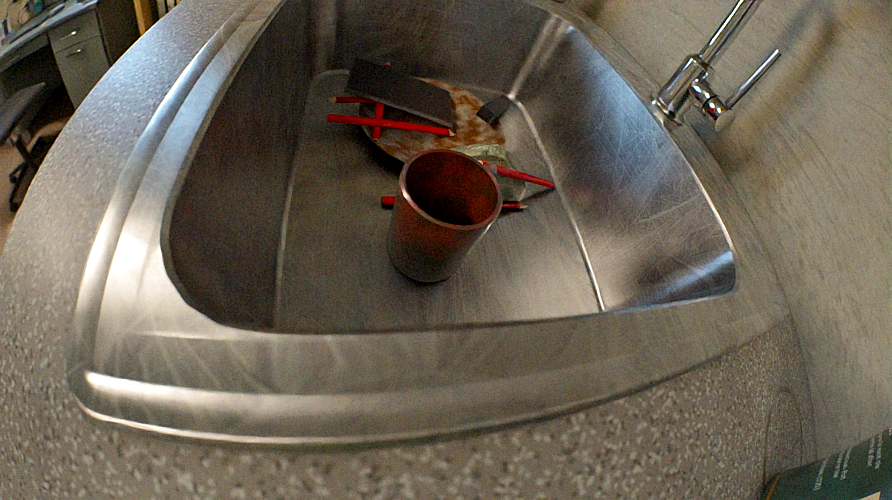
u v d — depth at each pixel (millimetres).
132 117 118
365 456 85
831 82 124
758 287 194
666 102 288
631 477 99
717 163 297
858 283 126
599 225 365
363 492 80
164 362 77
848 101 110
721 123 236
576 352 119
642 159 301
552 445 101
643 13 367
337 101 361
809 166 180
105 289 78
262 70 199
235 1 204
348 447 84
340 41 401
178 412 71
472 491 87
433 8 381
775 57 152
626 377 117
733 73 253
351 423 86
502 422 98
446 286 315
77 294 72
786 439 129
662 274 279
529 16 402
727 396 132
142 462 60
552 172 446
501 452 96
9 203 635
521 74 486
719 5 234
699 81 244
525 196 406
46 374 54
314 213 315
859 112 99
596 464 100
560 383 109
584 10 499
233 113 160
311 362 93
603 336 126
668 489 99
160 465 62
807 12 115
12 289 56
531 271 351
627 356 124
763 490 104
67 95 1046
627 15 401
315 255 294
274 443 77
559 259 371
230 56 155
